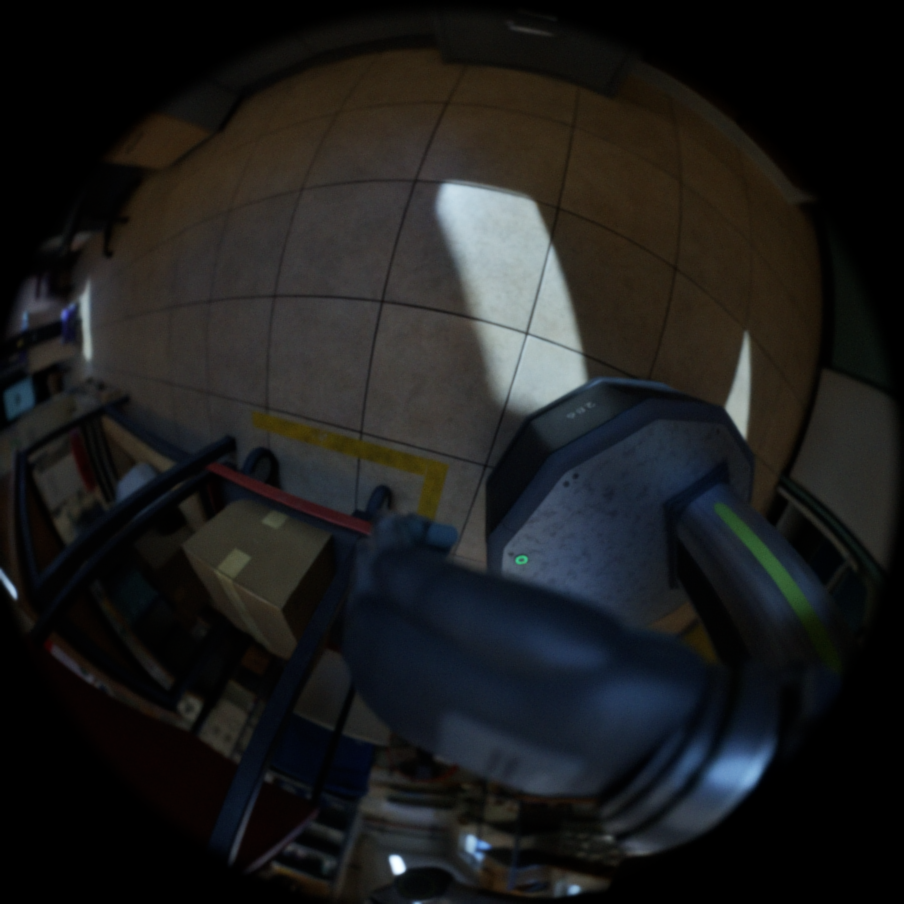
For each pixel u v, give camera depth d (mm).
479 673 51
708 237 248
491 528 386
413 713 54
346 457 633
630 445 272
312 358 534
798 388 297
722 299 312
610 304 403
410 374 527
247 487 438
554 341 459
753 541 153
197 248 393
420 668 57
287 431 624
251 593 312
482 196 342
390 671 60
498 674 50
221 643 1363
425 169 319
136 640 742
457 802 1952
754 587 121
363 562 119
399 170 322
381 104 204
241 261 427
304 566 397
